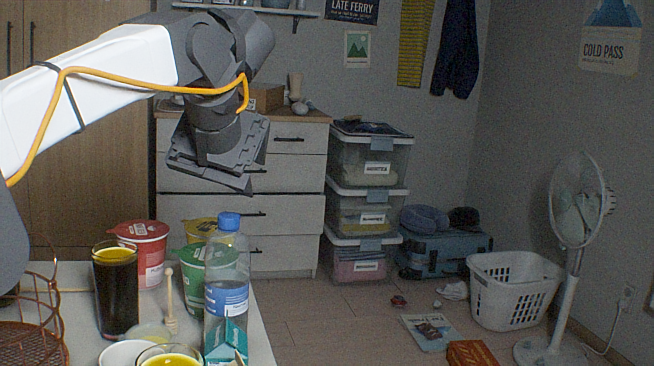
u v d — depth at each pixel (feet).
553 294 7.257
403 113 9.664
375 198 7.971
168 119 7.220
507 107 9.073
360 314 7.545
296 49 8.841
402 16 9.101
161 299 2.889
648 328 5.917
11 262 1.055
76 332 2.463
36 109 1.109
